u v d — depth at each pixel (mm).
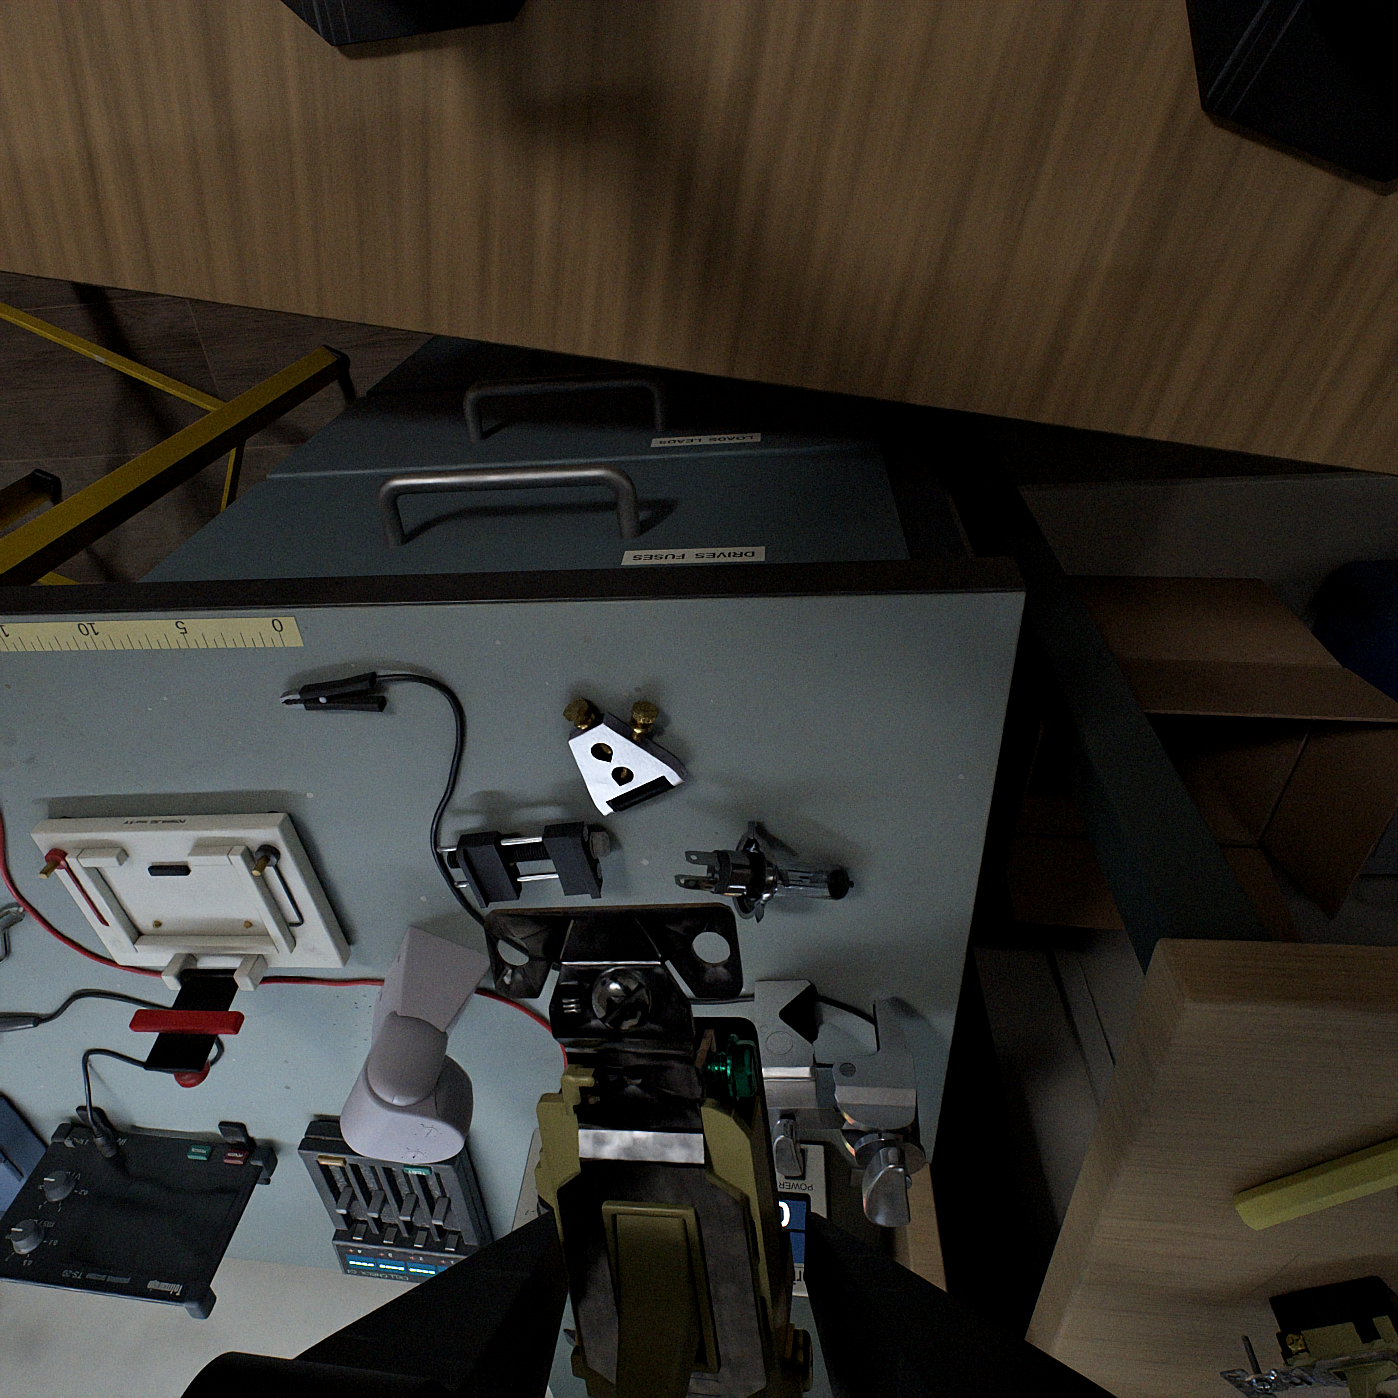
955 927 485
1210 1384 480
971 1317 107
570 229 462
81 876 524
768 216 447
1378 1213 377
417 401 742
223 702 466
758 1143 122
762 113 423
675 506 512
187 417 1226
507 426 663
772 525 478
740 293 468
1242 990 324
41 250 504
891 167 428
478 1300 109
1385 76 379
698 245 458
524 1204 592
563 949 116
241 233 485
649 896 503
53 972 626
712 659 411
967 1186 861
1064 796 1024
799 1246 550
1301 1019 321
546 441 627
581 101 430
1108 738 505
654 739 441
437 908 533
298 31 430
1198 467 1084
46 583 1144
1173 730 1082
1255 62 382
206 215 482
